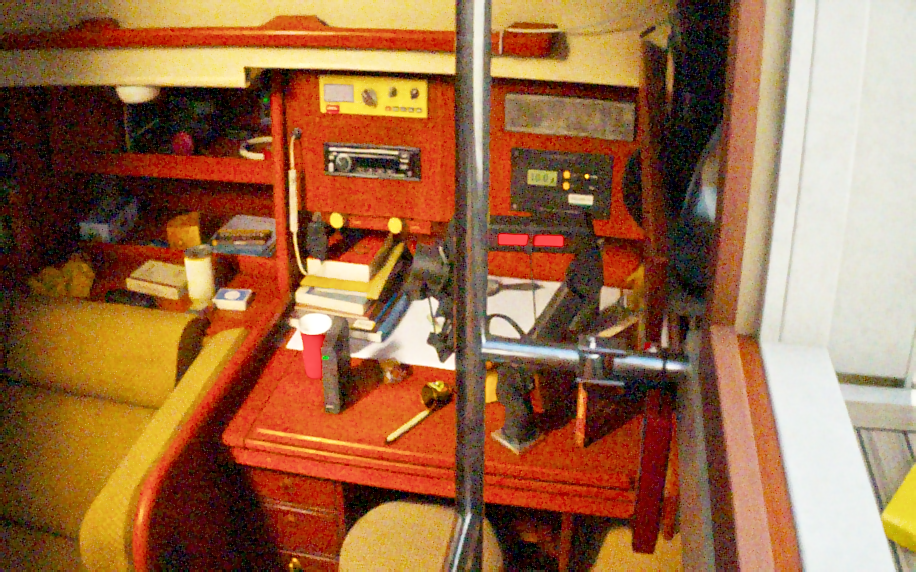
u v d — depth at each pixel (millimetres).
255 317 2154
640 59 1661
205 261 2187
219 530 1878
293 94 2085
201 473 1776
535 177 2038
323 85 2045
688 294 912
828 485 535
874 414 730
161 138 2488
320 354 1977
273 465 1823
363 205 2153
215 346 2021
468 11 699
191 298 2223
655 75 1703
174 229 2446
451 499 1959
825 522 505
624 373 794
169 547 1629
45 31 1864
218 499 1867
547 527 2008
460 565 816
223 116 2523
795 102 627
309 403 1916
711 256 719
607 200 2025
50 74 1970
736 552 480
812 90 622
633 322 1785
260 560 1975
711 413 646
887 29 670
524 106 1971
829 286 667
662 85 1646
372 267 2291
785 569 479
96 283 2306
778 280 674
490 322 2225
